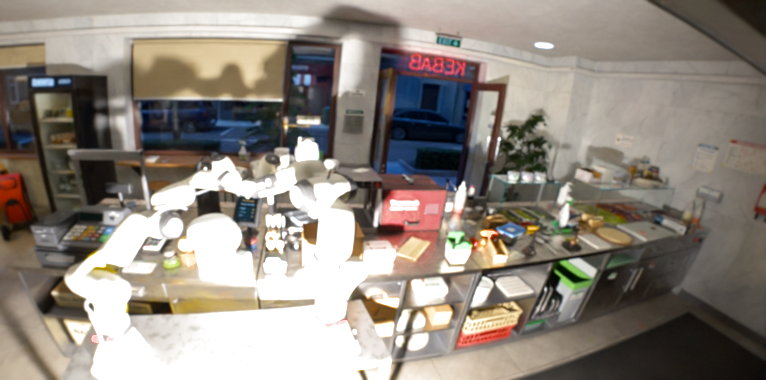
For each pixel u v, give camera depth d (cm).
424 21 304.5
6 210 222.6
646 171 274.4
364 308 128.4
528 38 309.3
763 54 29.5
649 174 276.1
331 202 91.8
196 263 131.1
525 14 227.1
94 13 249.7
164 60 311.6
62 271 104.0
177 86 325.2
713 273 210.0
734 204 198.2
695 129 236.2
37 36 241.7
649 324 202.9
